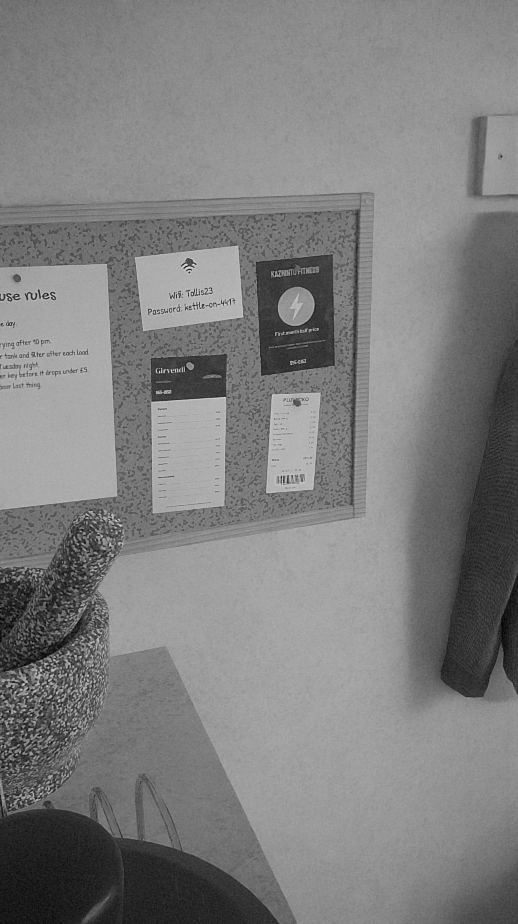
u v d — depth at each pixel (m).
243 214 1.122
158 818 0.477
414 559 1.399
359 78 1.132
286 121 1.119
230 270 1.145
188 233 1.113
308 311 1.198
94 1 1.006
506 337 1.326
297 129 1.127
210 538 1.251
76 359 1.116
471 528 1.363
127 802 0.489
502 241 1.273
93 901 0.147
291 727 1.424
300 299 1.189
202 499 1.234
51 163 1.045
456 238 1.248
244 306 1.167
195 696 1.346
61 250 1.070
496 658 1.415
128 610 1.263
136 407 1.162
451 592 1.445
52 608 0.457
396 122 1.166
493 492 1.311
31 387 1.108
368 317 1.224
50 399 1.121
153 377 1.156
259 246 1.148
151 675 0.601
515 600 1.352
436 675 1.490
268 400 1.220
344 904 1.589
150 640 1.290
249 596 1.321
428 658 1.473
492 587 1.344
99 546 0.438
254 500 1.262
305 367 1.222
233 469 1.236
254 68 1.086
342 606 1.382
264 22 1.073
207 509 1.242
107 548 0.440
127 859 0.200
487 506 1.323
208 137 1.094
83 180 1.062
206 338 1.164
